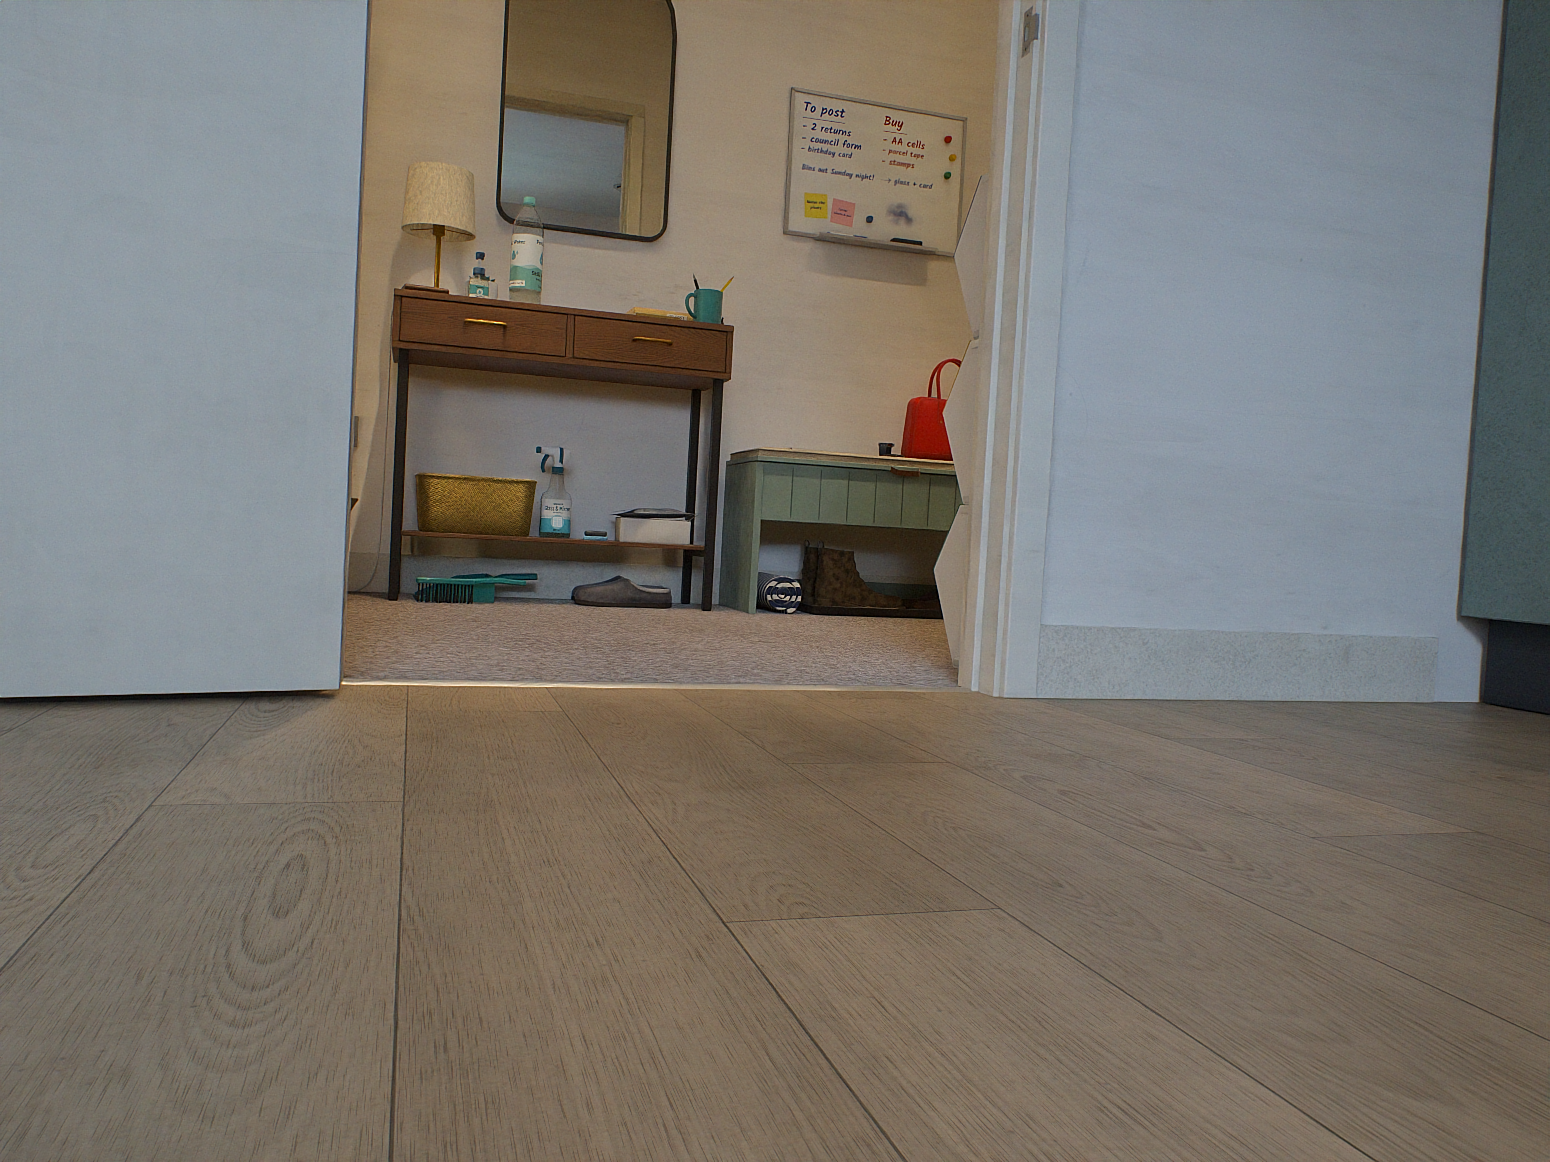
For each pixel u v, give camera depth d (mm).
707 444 3567
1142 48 1775
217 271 1306
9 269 1202
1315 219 1887
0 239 1197
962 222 3785
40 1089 443
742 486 3372
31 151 1206
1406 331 1954
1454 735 1609
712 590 3262
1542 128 1887
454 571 3347
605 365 3126
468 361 3152
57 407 1232
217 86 1295
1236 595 1878
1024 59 1744
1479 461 1973
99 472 1256
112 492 1264
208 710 1270
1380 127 1916
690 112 3499
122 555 1273
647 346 3155
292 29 1333
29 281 1212
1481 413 1973
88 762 991
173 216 1279
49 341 1225
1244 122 1837
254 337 1331
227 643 1335
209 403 1310
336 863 746
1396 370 1952
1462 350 1992
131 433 1270
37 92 1206
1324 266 1897
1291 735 1526
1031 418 1730
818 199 3624
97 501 1257
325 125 1358
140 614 1285
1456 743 1536
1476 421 1982
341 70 1363
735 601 3392
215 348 1310
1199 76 1808
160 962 571
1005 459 1749
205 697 1354
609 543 3190
